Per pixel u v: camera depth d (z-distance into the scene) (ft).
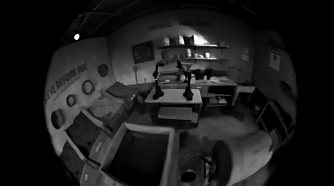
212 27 4.340
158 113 5.994
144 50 6.355
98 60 5.372
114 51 6.490
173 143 2.215
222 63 6.114
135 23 4.728
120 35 5.409
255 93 5.447
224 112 6.128
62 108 1.660
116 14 2.337
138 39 5.786
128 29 5.079
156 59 6.892
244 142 1.225
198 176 2.641
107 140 4.149
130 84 8.846
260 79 4.370
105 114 5.293
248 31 3.088
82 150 2.114
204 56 6.126
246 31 3.220
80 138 2.513
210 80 5.744
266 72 3.257
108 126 4.547
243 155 0.936
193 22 4.427
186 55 5.874
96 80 5.599
